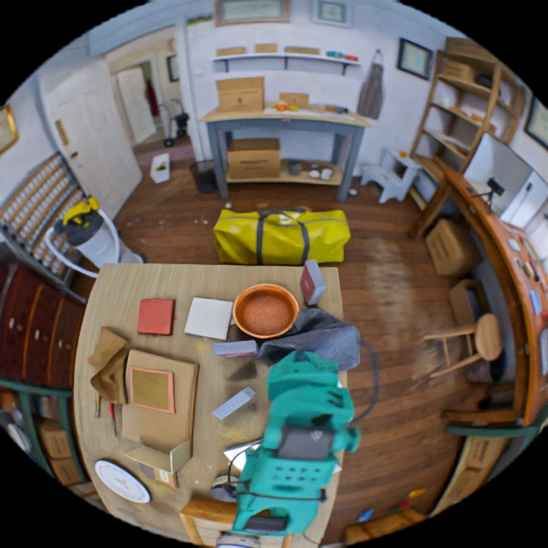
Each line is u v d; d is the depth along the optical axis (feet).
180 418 0.845
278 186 6.166
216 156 4.454
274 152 4.693
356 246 4.853
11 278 1.464
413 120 4.146
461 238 3.872
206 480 0.609
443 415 2.297
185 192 6.112
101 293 1.382
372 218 5.436
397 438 2.276
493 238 2.050
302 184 6.250
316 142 5.656
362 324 3.780
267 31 1.927
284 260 4.165
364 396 2.952
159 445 0.698
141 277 1.479
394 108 3.947
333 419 0.380
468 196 2.514
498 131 1.897
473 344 3.229
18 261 2.193
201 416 0.933
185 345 1.202
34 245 2.131
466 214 2.784
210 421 0.917
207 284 1.454
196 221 5.312
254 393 0.984
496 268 2.089
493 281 3.454
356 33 1.623
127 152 5.377
